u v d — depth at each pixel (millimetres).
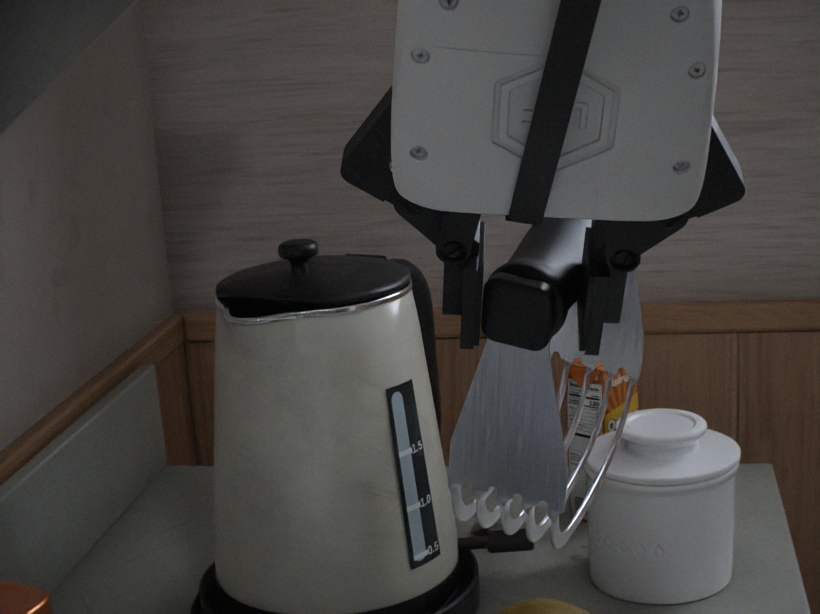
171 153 1191
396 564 778
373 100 1149
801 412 1152
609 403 923
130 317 1127
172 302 1229
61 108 991
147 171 1172
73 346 1009
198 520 1007
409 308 786
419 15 383
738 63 1091
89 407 1007
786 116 1096
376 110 438
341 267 794
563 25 370
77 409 985
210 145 1183
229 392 775
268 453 761
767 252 1129
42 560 881
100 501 983
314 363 749
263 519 771
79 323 1021
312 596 770
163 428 1175
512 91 396
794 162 1105
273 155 1177
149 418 1090
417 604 791
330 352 749
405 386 776
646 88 392
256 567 780
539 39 382
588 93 394
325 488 760
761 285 1138
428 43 388
